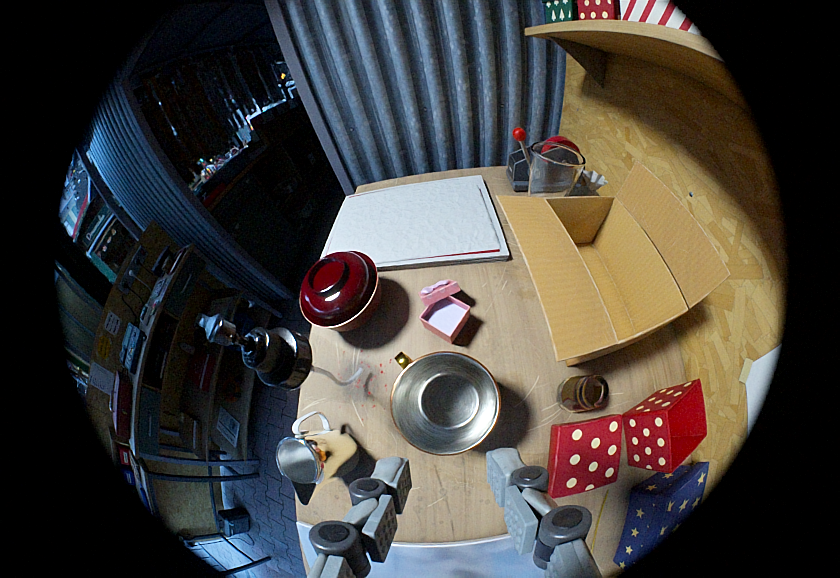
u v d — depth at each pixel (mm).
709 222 99
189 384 661
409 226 385
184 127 487
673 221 127
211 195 799
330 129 519
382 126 523
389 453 187
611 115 243
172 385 573
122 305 335
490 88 413
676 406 94
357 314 238
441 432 189
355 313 246
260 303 1188
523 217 212
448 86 430
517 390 209
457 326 239
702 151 76
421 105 477
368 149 577
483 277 311
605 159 316
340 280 237
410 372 187
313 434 155
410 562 74
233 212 992
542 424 177
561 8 105
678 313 110
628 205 199
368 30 281
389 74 399
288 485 642
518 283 294
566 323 138
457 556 77
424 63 370
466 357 167
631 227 199
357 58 350
